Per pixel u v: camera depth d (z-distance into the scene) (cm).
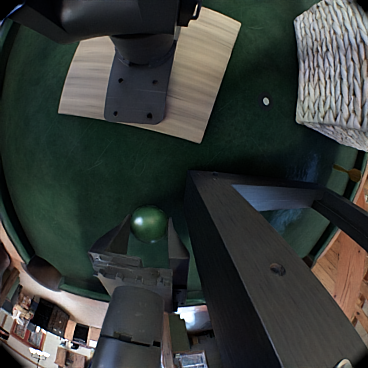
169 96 14.6
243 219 9.9
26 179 15.5
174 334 178.2
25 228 19.0
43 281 23.5
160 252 26.1
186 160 19.7
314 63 11.1
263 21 11.4
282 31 12.1
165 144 18.4
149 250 25.5
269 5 9.3
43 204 18.1
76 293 24.4
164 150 18.7
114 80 11.8
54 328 134.3
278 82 16.5
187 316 238.5
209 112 16.0
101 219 21.2
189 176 18.6
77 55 9.7
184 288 13.6
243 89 16.7
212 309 7.5
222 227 8.8
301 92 15.8
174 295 14.0
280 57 14.6
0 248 82.6
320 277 89.5
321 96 12.4
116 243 14.5
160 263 27.6
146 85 12.8
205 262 10.1
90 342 211.2
